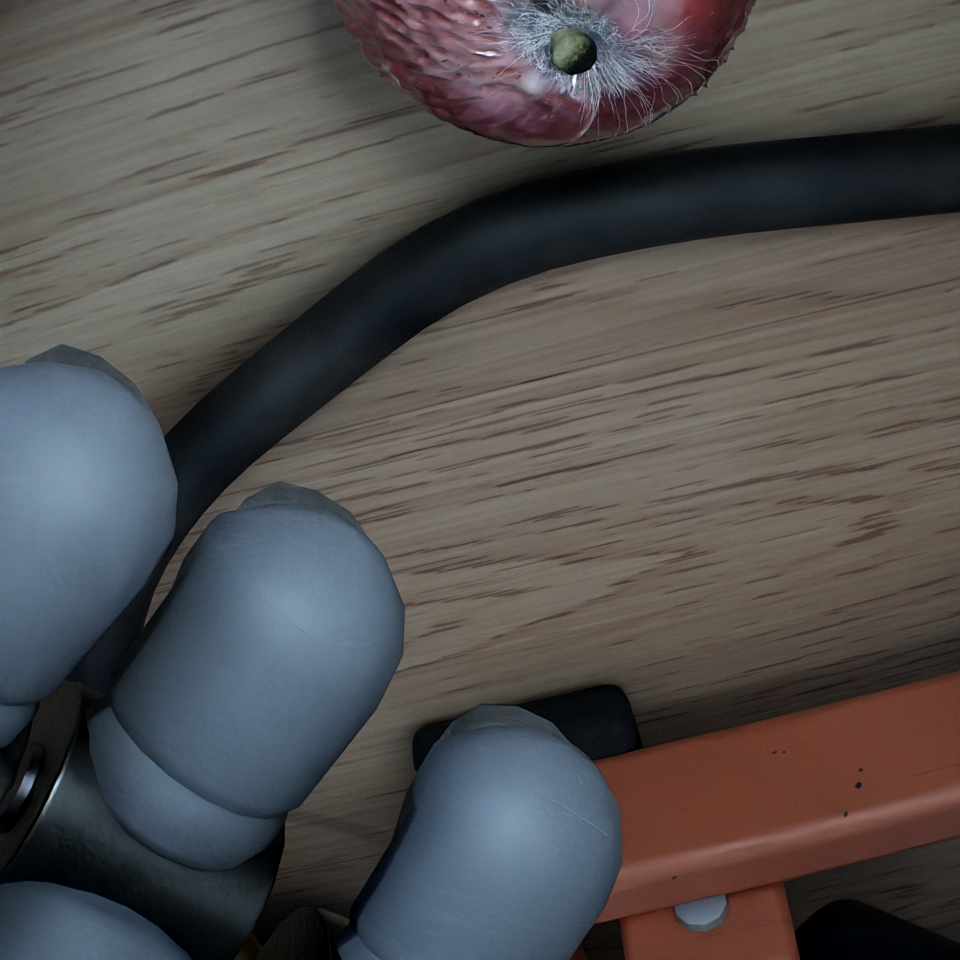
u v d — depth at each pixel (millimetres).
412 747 248
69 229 183
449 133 179
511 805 80
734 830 231
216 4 165
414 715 249
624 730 242
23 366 70
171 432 197
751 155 178
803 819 229
